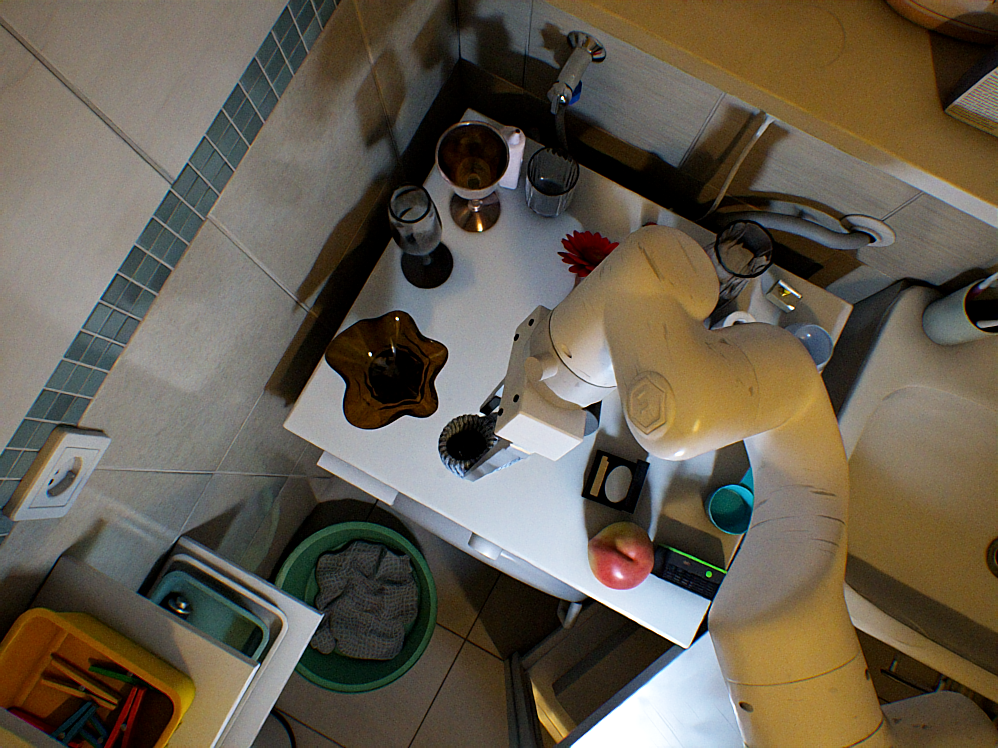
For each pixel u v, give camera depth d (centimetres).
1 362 54.7
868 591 113.6
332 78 80.8
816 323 107.5
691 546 102.8
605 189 110.1
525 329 64.8
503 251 108.6
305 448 148.4
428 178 110.1
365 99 91.6
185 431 90.9
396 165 114.6
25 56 43.7
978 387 105.9
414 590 182.0
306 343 116.7
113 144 54.3
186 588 105.0
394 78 96.5
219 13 57.9
